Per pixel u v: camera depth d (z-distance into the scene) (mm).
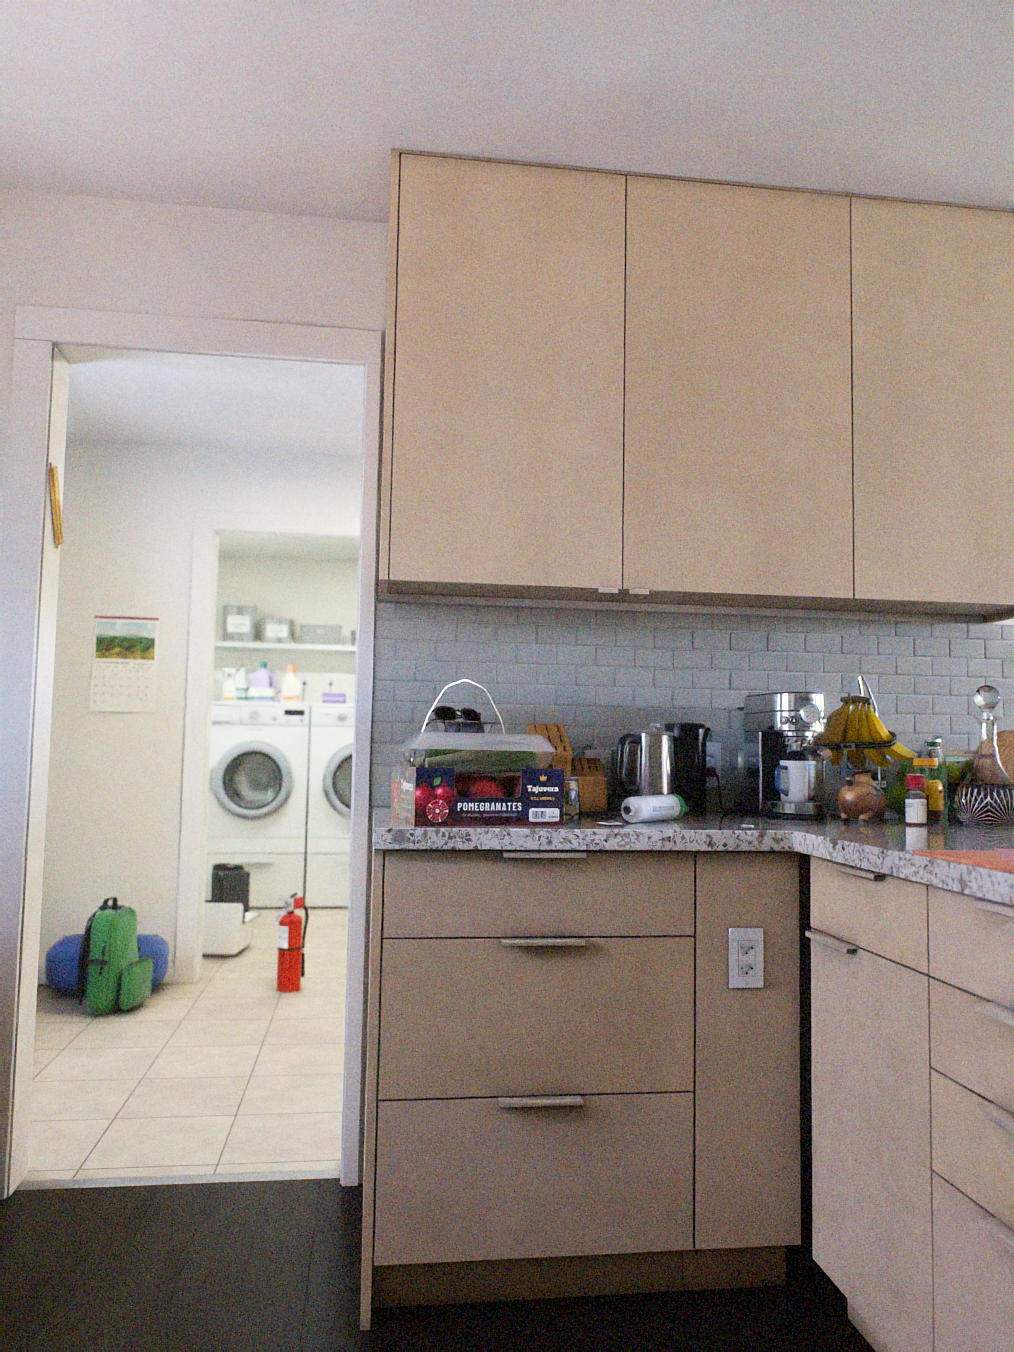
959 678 2677
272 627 7033
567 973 1878
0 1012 2291
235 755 6336
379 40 1904
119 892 4348
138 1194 2304
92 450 4469
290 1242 2094
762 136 2179
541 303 2260
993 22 1829
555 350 2257
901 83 1999
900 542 2336
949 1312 1417
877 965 1643
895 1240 1564
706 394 2298
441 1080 1832
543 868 1886
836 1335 1794
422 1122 1822
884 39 1878
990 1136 1335
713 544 2274
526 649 2524
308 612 7267
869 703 2372
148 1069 3187
